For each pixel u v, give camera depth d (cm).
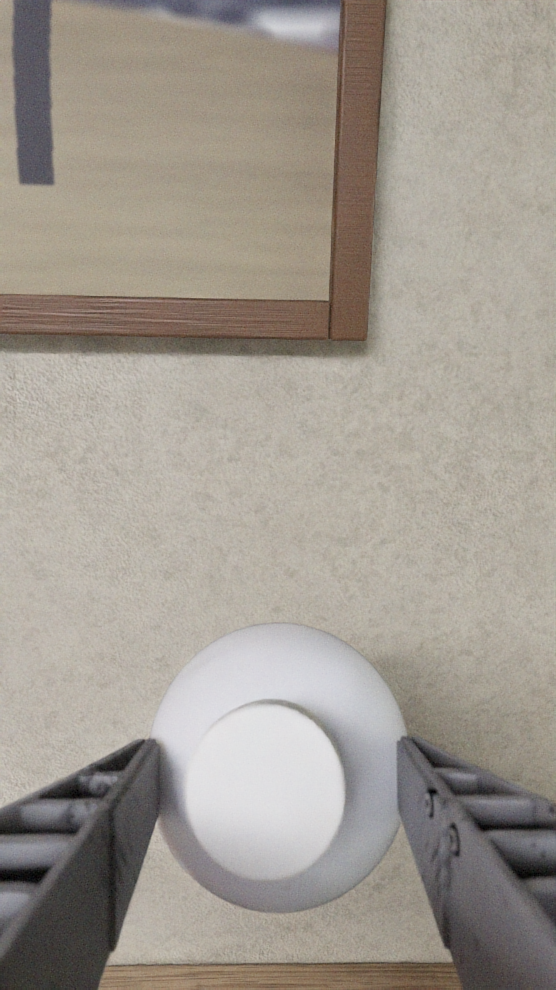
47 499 33.7
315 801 11.0
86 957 8.8
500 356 32.2
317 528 34.4
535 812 10.2
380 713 14.1
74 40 27.2
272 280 29.9
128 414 32.5
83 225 29.1
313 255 29.7
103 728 37.5
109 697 36.9
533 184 30.0
